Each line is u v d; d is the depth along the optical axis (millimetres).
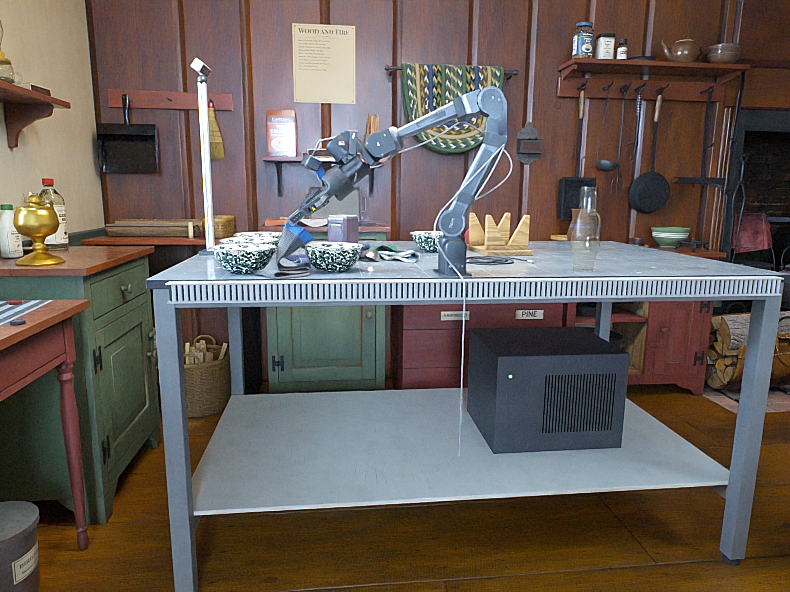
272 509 1391
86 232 2487
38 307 1404
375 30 2686
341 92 2716
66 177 2327
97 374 1649
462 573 1500
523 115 2848
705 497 1888
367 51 2699
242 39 2629
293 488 1477
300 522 1721
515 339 1816
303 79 2685
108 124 2546
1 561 1302
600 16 2797
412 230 2889
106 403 1711
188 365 2421
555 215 2963
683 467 1613
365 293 1230
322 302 1263
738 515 1511
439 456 1663
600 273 1366
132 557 1550
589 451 1706
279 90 2686
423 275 1303
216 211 2757
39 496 1661
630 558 1569
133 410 1941
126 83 2602
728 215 3081
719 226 3068
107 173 2666
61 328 1433
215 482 1502
